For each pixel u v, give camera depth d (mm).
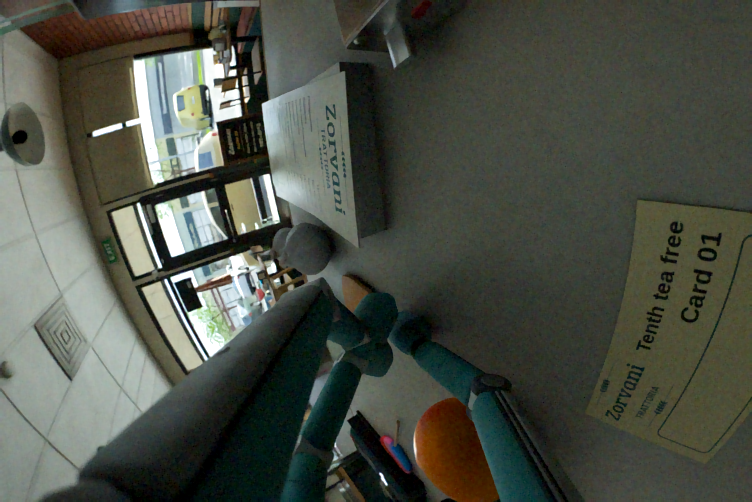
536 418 102
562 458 92
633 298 60
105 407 1345
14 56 711
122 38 1788
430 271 141
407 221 144
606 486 70
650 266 54
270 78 280
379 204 157
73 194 1831
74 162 1862
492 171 93
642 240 55
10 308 711
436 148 111
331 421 85
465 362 99
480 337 123
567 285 79
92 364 1440
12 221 867
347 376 106
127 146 2252
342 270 249
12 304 739
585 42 51
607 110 54
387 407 284
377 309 135
